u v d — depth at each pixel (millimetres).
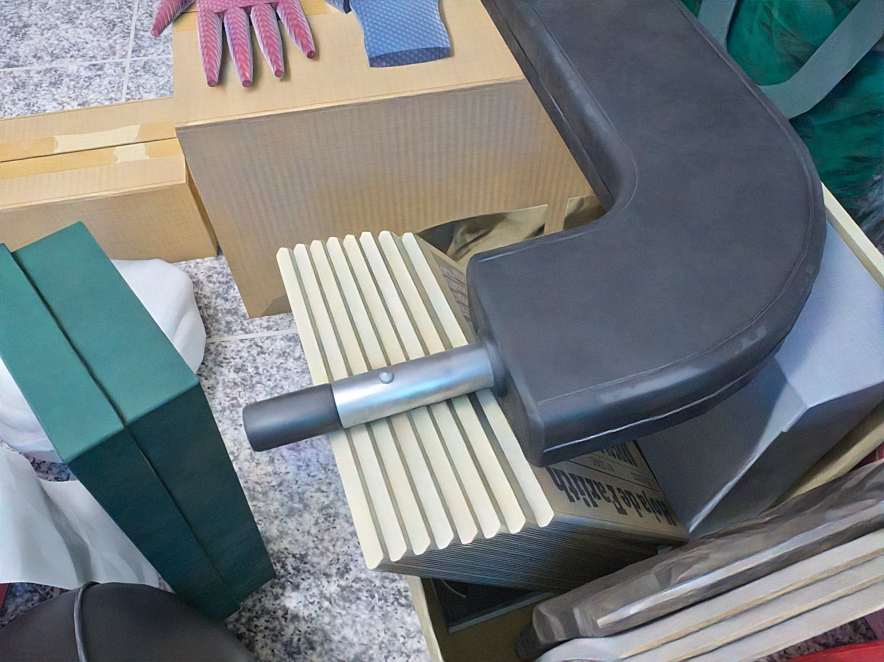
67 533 591
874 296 466
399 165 663
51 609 484
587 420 360
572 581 579
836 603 341
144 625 475
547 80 533
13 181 754
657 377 361
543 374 365
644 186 436
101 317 416
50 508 589
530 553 439
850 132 547
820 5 490
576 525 412
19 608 655
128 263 784
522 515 380
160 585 665
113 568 619
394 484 390
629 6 545
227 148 609
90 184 751
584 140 493
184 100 597
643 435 391
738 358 371
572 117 503
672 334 374
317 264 464
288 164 636
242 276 748
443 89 603
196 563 534
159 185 751
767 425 479
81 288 426
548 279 400
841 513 369
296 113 593
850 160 565
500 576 472
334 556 678
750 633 340
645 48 514
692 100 478
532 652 571
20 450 657
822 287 470
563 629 431
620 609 356
